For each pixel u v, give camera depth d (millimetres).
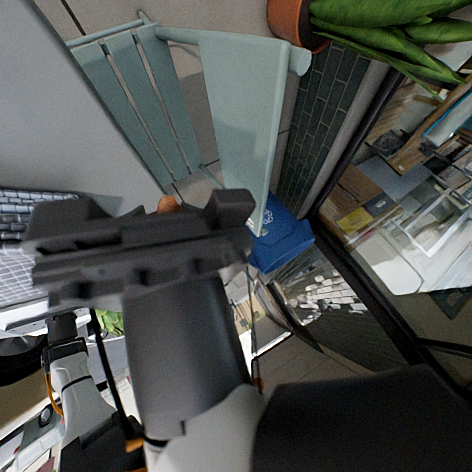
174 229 54
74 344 296
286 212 1447
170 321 58
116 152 163
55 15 342
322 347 3408
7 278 133
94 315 65
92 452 136
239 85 159
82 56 217
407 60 350
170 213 55
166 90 331
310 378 2907
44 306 275
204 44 156
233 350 65
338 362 2855
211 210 76
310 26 489
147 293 61
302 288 2748
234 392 54
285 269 3096
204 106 773
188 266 57
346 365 2554
